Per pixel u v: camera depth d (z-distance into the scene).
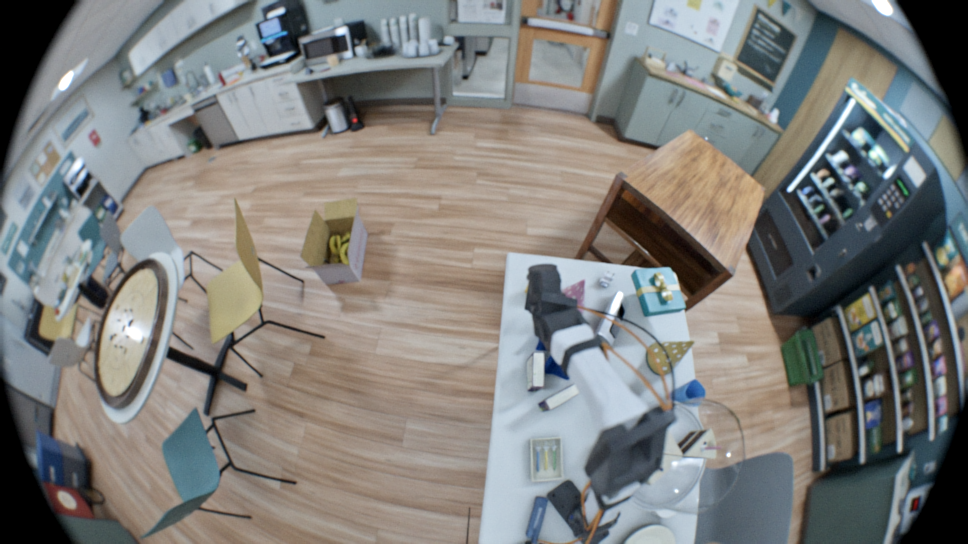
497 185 2.108
